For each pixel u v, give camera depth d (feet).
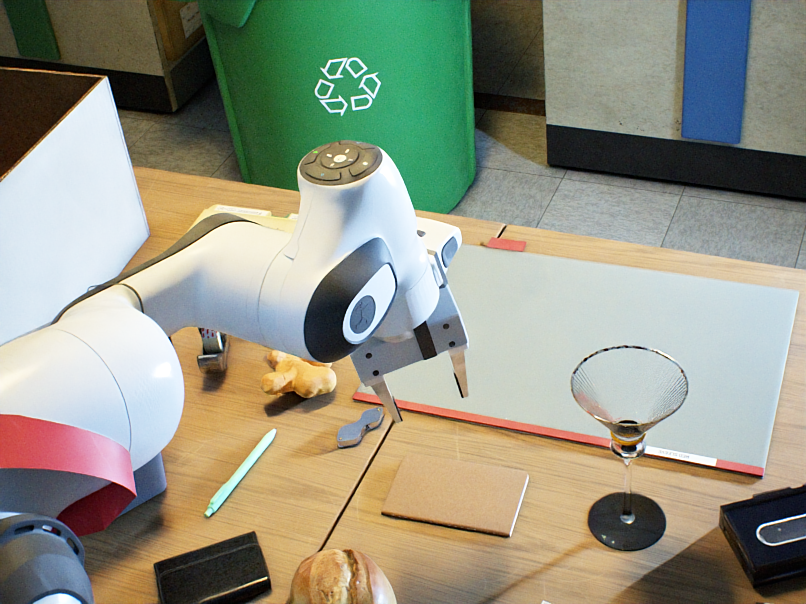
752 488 4.285
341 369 4.969
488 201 10.309
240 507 4.438
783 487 4.161
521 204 10.230
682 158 10.002
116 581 4.226
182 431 4.774
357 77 8.995
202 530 4.370
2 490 2.364
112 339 2.628
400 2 8.775
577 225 9.928
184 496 4.506
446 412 4.699
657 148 10.034
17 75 5.475
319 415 4.773
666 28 9.380
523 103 11.480
